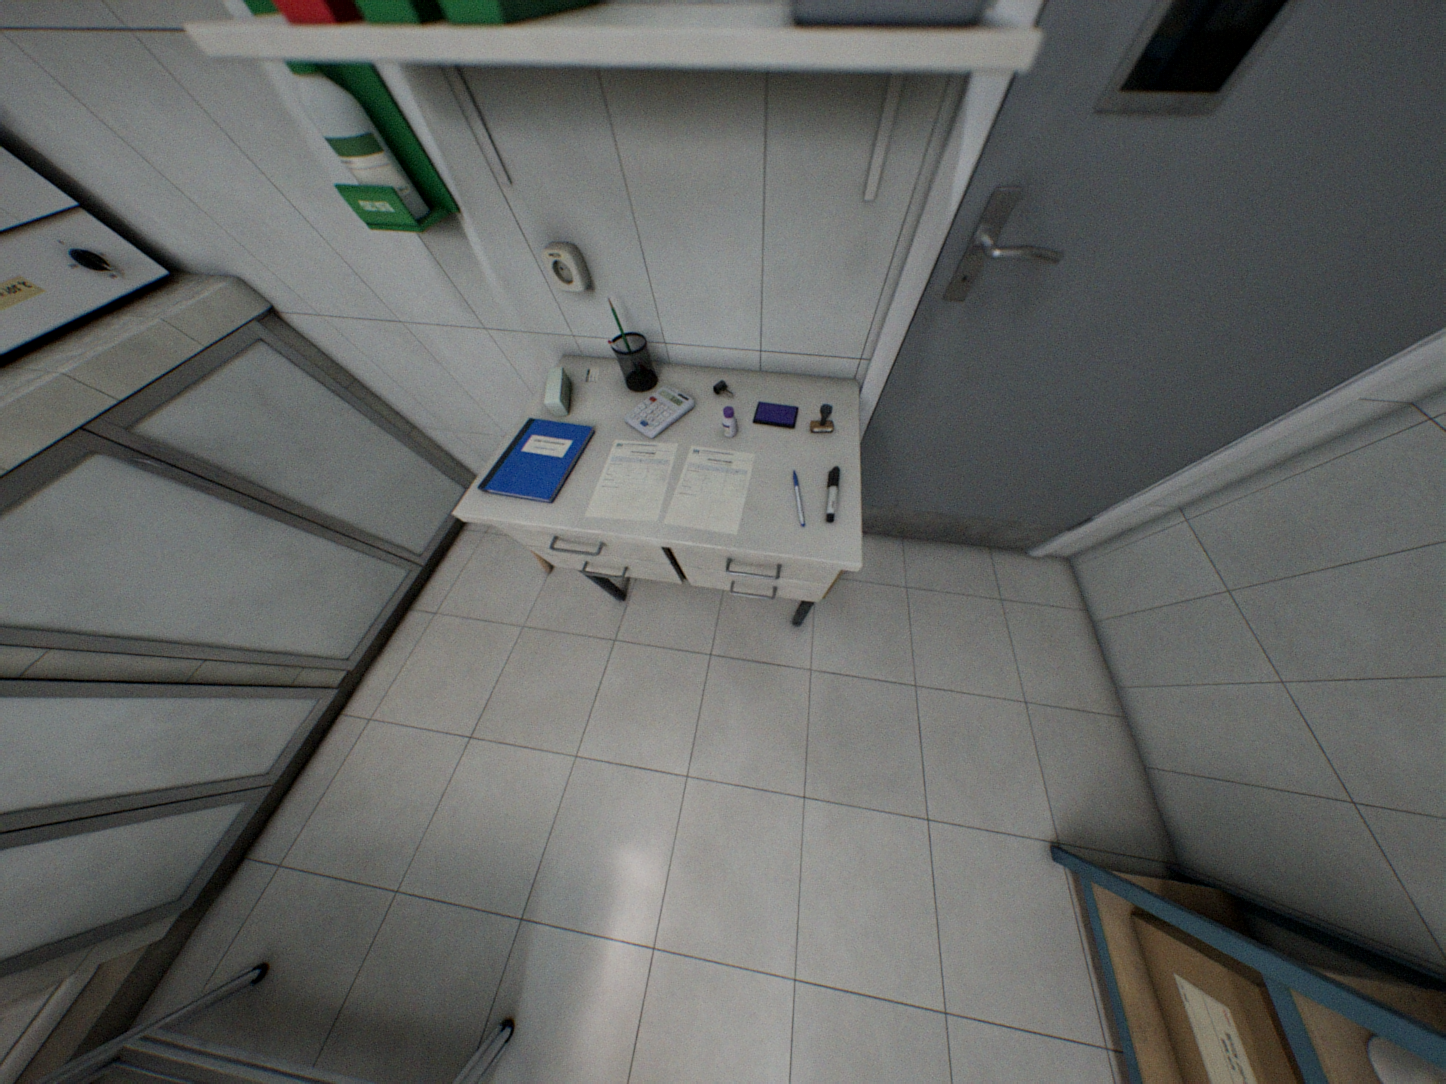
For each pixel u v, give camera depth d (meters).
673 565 0.754
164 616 0.743
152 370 0.686
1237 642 0.857
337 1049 0.769
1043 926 0.860
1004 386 0.750
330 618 1.028
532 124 0.490
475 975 0.824
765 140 0.471
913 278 0.581
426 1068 0.756
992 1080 0.744
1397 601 0.647
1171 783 0.954
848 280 0.609
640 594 1.308
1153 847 0.934
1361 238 0.475
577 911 0.878
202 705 0.809
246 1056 0.649
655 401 0.722
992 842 0.941
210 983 0.820
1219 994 0.631
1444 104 0.376
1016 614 1.261
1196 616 0.945
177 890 0.807
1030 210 0.497
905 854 0.929
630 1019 0.789
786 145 0.473
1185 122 0.410
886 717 1.095
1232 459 0.820
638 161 0.509
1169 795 0.955
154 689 0.738
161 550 0.729
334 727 1.089
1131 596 1.120
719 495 0.617
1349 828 0.668
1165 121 0.412
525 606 1.286
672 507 0.605
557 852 0.935
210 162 0.587
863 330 0.684
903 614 1.263
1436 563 0.614
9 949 0.625
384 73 0.466
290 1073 0.636
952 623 1.245
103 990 0.763
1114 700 1.116
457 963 0.834
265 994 0.811
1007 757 1.039
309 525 0.951
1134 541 1.132
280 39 0.297
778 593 0.814
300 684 0.988
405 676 1.164
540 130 0.494
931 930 0.857
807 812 0.976
